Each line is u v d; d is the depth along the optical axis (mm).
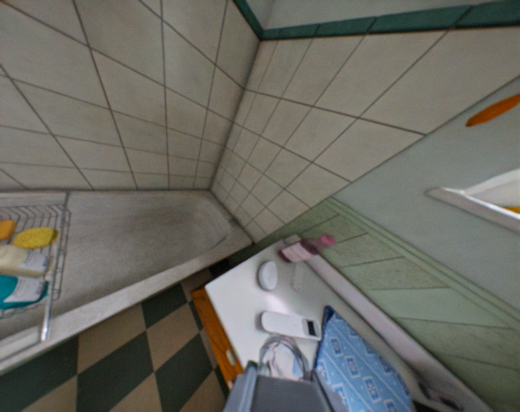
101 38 275
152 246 762
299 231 459
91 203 534
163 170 625
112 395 433
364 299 333
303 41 318
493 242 206
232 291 269
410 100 226
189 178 756
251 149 539
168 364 527
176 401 471
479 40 174
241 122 543
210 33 339
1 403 362
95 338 506
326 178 355
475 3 175
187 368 538
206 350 600
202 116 503
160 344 559
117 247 683
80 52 277
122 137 437
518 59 161
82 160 438
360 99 270
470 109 194
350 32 256
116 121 396
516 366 212
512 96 157
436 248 250
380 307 333
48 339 240
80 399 408
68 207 500
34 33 240
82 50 276
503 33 163
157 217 825
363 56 253
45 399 388
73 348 471
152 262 695
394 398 229
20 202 412
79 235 627
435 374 268
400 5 215
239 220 750
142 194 638
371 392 224
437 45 196
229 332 215
